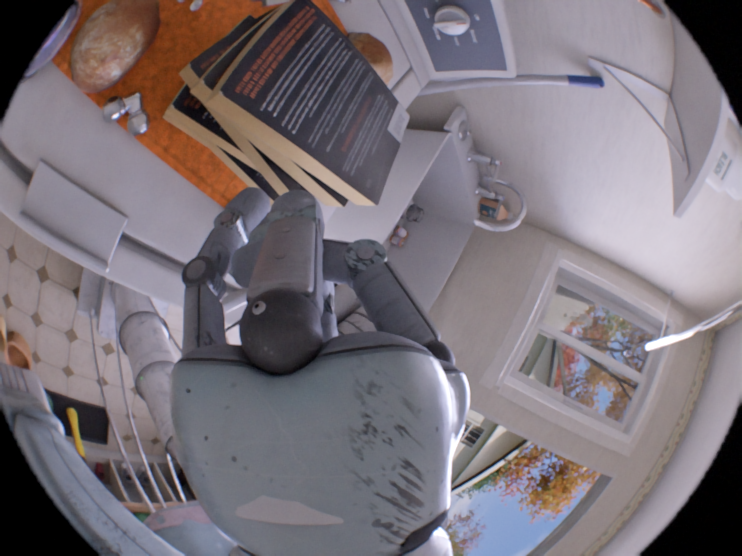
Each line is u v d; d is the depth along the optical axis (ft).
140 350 1.555
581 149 1.937
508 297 3.555
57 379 1.876
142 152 0.643
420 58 1.442
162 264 0.873
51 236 0.406
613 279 2.877
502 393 3.111
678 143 0.699
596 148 1.780
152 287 0.849
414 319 0.275
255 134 0.568
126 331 1.712
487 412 3.116
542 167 2.557
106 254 0.636
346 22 0.964
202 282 0.299
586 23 0.824
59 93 0.254
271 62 0.470
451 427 0.166
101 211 0.577
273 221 0.253
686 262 1.625
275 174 0.774
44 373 1.617
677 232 1.539
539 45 1.299
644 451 1.660
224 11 0.569
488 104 2.256
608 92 1.203
